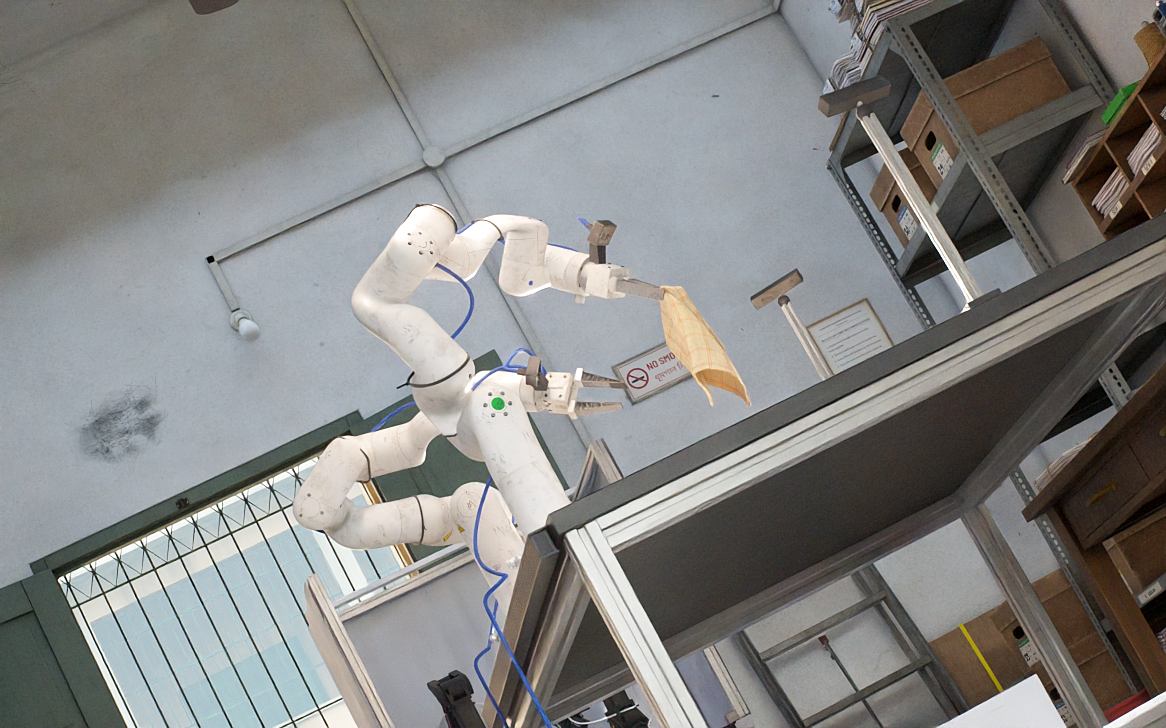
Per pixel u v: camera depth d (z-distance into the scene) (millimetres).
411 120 7317
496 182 7280
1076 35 5646
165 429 6952
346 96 7345
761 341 7163
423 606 6542
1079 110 5581
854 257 7274
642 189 7304
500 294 7160
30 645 6640
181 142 7259
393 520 4434
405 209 7232
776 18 7532
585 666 4651
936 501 5006
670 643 4863
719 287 7213
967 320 3487
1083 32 5656
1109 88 5604
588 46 7455
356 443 4406
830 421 3439
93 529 6837
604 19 7490
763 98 7434
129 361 7014
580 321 7148
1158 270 3551
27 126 7245
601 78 7421
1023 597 4965
